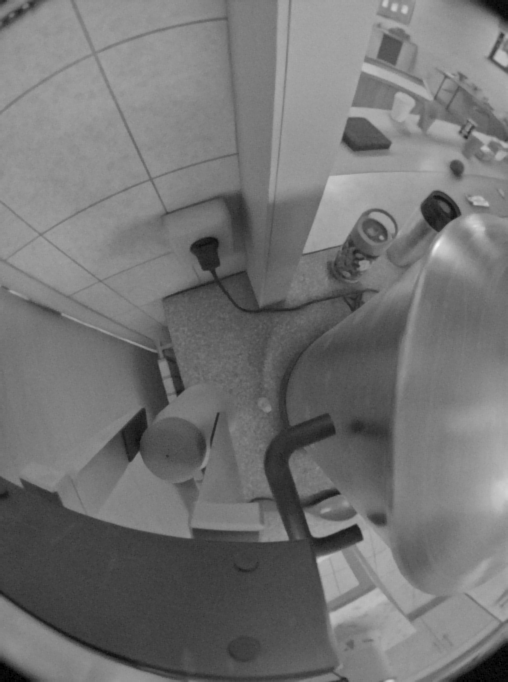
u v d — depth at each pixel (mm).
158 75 111
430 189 549
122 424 122
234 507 64
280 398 413
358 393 110
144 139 168
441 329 70
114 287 396
